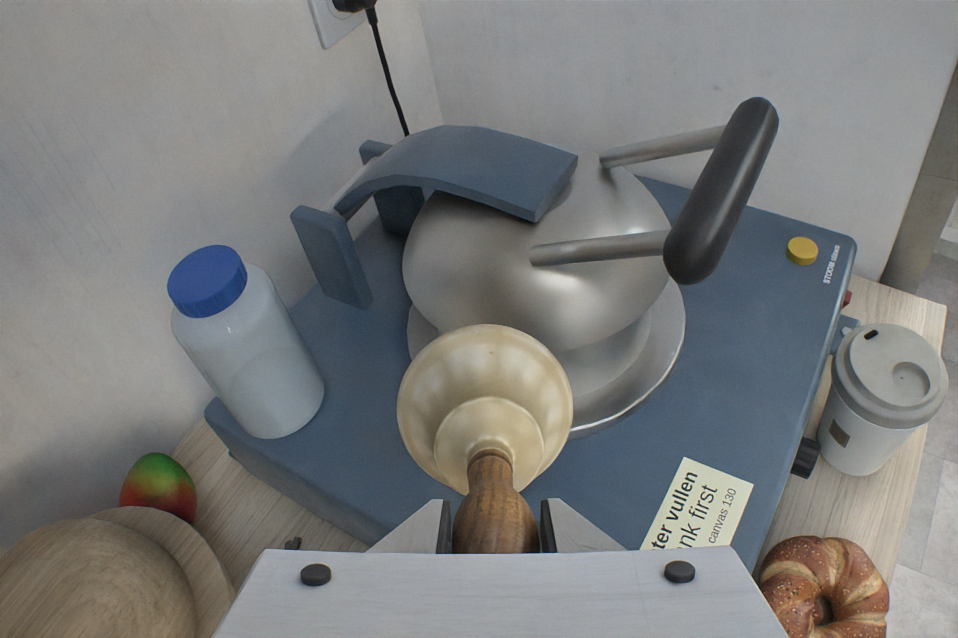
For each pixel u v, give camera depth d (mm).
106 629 369
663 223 448
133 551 420
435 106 853
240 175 621
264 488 594
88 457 562
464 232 428
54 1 410
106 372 556
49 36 416
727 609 113
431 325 538
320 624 113
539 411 287
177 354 623
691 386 478
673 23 605
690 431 456
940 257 1769
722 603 115
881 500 493
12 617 362
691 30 600
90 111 466
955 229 1601
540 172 423
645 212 435
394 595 122
